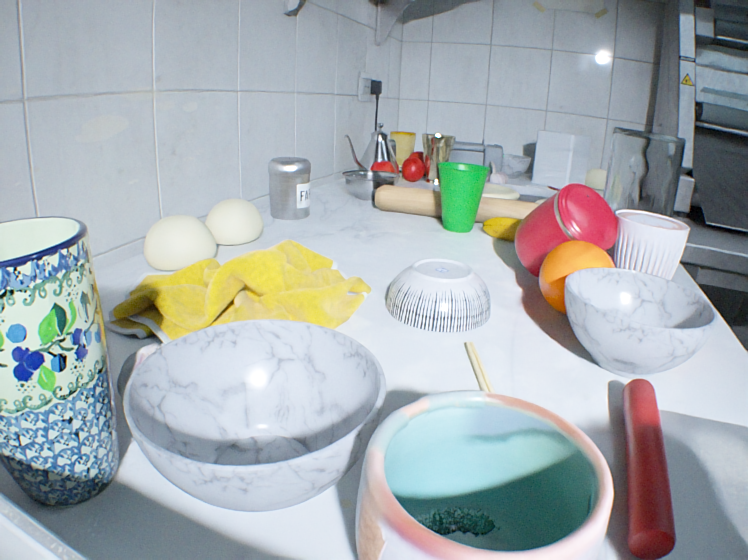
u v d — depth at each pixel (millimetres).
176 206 673
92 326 196
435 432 189
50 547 116
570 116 1415
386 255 621
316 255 547
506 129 1501
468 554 114
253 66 783
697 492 232
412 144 1382
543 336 422
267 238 671
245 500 179
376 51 1313
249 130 814
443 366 368
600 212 489
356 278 455
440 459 198
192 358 266
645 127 1341
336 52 1079
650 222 486
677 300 384
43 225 212
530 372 363
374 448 153
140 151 583
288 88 909
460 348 396
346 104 1187
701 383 346
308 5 908
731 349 402
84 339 190
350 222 774
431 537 119
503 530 196
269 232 700
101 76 491
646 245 468
